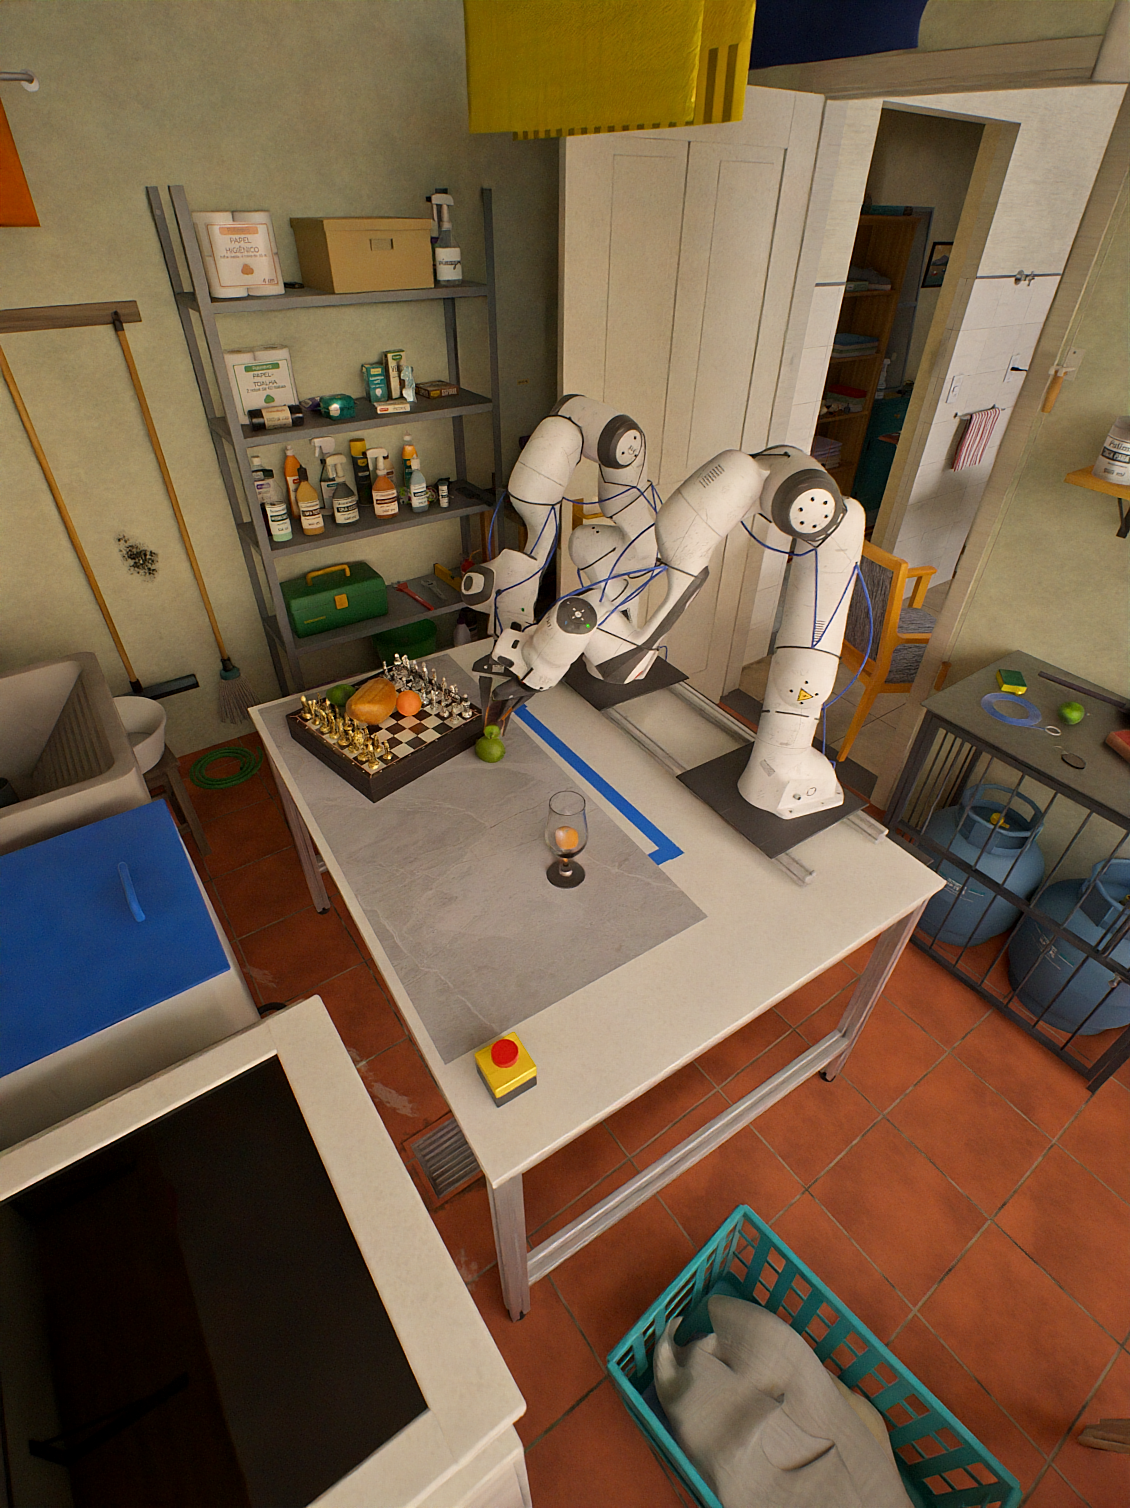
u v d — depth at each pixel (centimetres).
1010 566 203.9
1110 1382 139.2
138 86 184.4
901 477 363.5
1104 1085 188.2
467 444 293.6
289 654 260.7
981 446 366.5
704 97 81.0
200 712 286.2
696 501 111.1
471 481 303.4
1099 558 184.7
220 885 237.9
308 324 237.5
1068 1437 132.7
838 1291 151.7
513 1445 65.7
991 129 279.5
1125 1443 119.9
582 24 82.5
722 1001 118.7
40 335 199.3
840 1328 126.9
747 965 124.3
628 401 219.2
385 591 277.4
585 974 122.2
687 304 210.8
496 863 141.9
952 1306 149.6
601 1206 144.8
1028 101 267.1
